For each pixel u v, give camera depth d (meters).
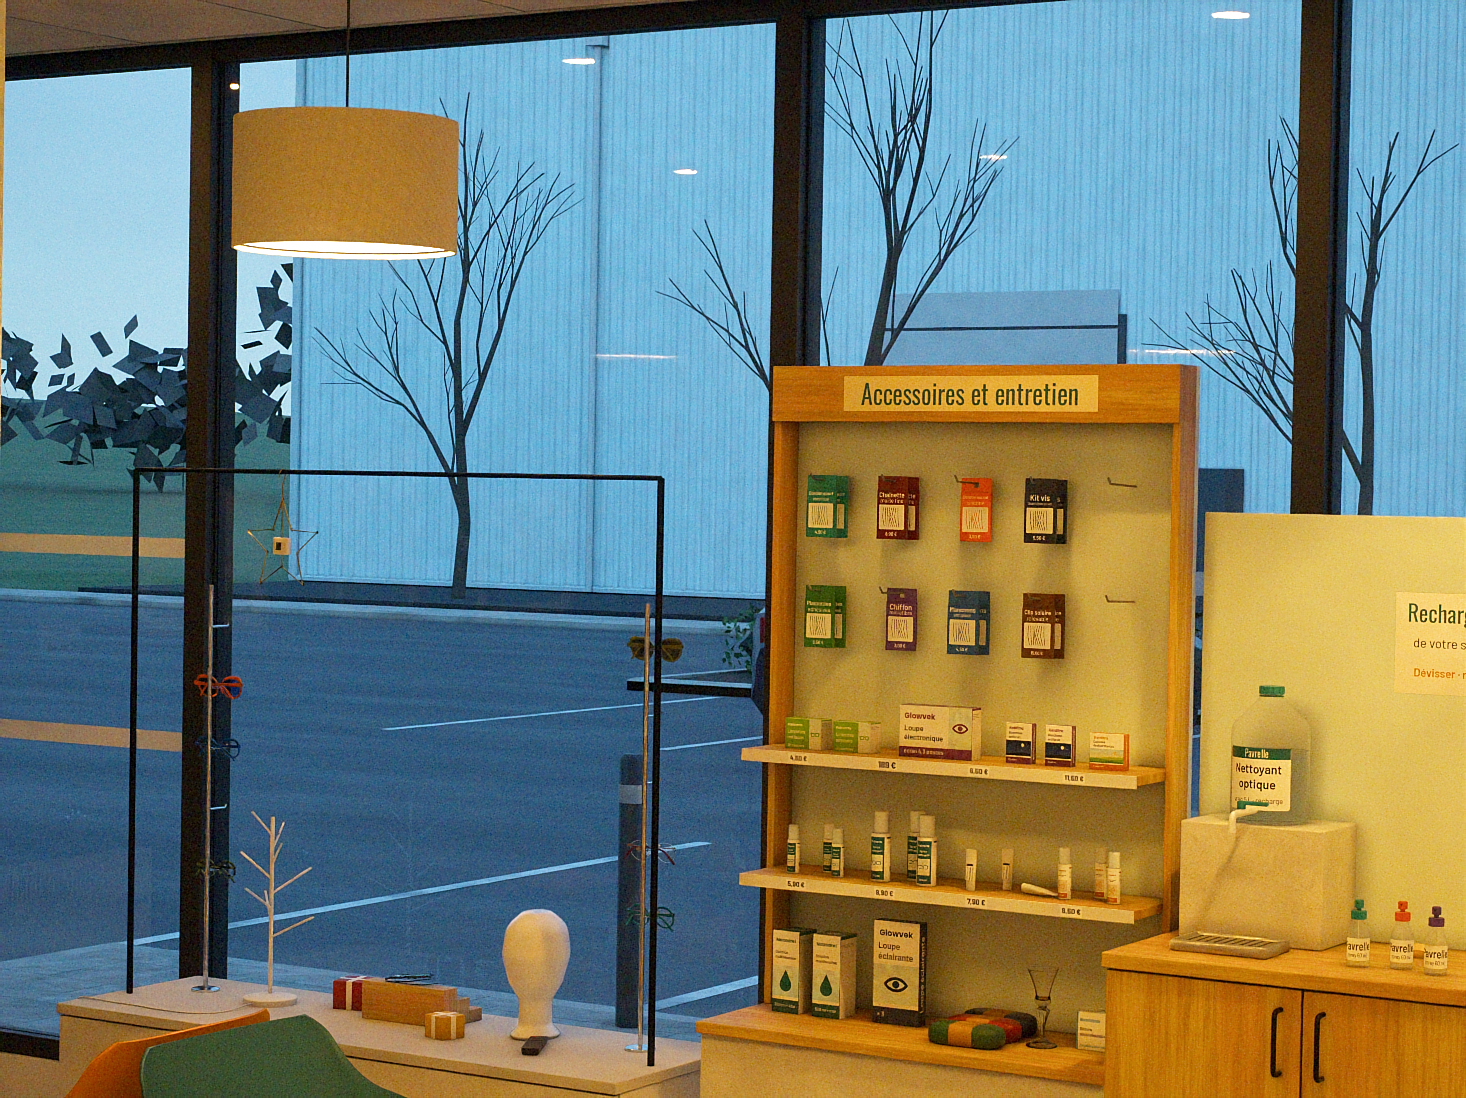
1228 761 6.081
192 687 7.581
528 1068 6.417
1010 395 6.220
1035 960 6.302
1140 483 6.165
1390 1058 5.445
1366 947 5.593
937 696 6.417
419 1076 6.550
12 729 7.964
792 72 6.640
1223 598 6.083
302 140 4.856
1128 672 6.183
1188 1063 5.652
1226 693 6.081
